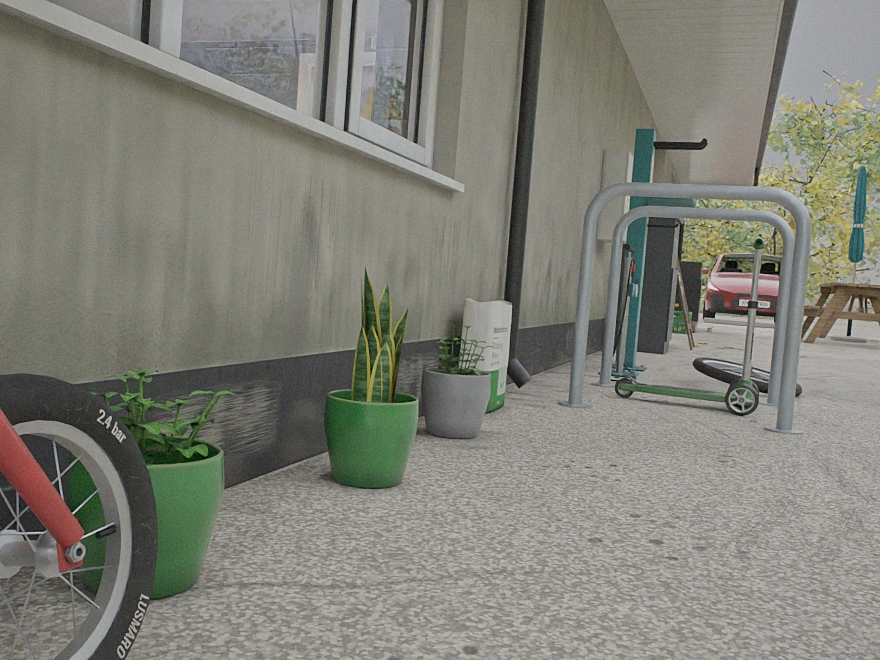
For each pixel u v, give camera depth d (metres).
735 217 3.469
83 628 0.766
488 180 2.929
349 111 2.011
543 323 4.016
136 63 1.189
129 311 1.242
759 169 11.988
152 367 1.303
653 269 5.984
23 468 0.645
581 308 2.941
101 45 1.102
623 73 5.735
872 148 35.773
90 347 1.172
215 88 1.333
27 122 1.034
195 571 1.041
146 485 0.827
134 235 1.237
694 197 2.817
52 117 1.071
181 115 1.314
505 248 3.229
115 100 1.174
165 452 1.031
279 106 1.519
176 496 0.981
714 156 9.569
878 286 9.484
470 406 2.155
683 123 7.896
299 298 1.725
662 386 3.250
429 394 2.172
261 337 1.600
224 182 1.439
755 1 4.568
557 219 4.101
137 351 1.267
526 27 3.133
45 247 1.079
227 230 1.461
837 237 24.410
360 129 2.068
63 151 1.093
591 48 4.535
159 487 0.970
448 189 2.522
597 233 5.267
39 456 1.097
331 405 1.604
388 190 2.109
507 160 3.140
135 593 0.799
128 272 1.232
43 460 1.104
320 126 1.671
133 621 0.789
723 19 4.899
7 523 1.057
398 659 0.894
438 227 2.486
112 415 0.796
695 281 11.881
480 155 2.814
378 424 1.569
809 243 2.699
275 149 1.585
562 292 4.394
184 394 1.381
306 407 1.791
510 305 2.750
